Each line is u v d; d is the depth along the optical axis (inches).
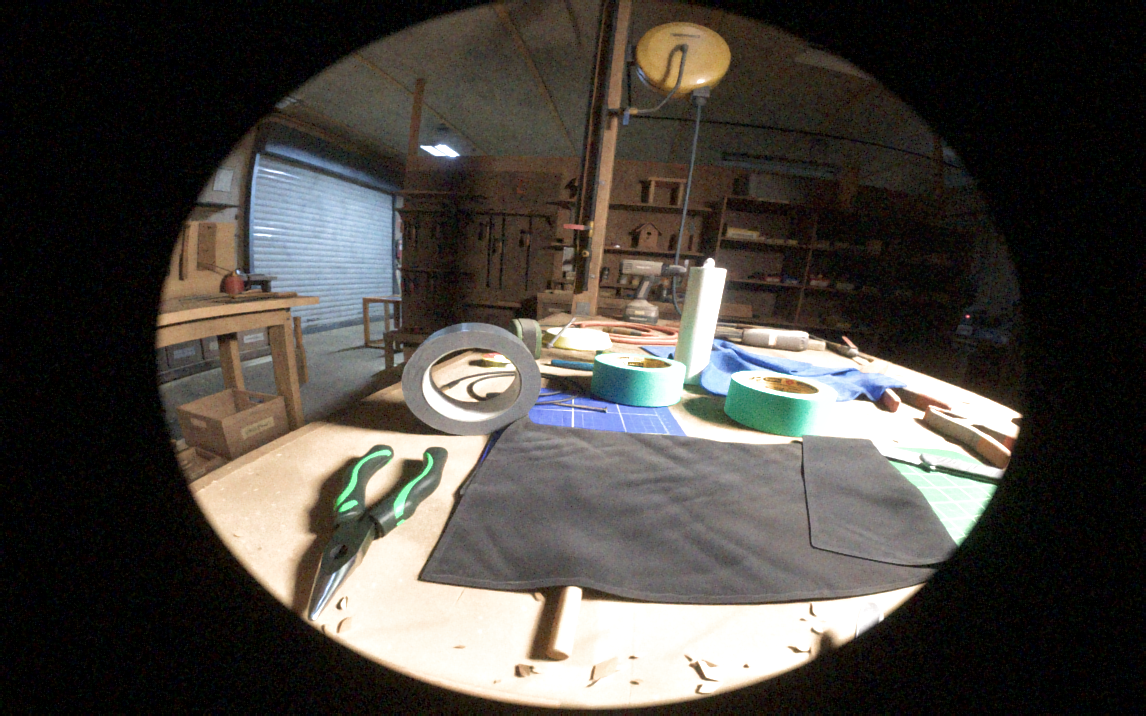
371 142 170.01
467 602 5.92
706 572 7.02
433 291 121.87
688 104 115.46
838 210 89.13
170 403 71.24
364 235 192.52
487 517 8.30
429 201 113.38
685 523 8.62
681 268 47.67
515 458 11.01
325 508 7.94
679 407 17.28
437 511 8.44
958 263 91.80
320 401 86.52
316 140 137.88
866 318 101.29
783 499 9.81
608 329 37.89
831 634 5.30
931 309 102.59
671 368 17.22
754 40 73.29
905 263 95.37
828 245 92.76
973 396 23.12
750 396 15.20
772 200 89.58
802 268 95.38
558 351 27.82
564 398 16.99
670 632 5.59
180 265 44.96
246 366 107.08
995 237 128.02
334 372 110.49
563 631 5.22
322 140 141.15
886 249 94.01
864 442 12.51
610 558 7.16
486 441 12.34
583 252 47.80
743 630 5.61
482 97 120.27
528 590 6.36
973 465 11.23
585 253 48.56
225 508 7.08
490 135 159.98
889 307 108.95
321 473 9.34
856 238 104.79
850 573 6.89
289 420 57.45
